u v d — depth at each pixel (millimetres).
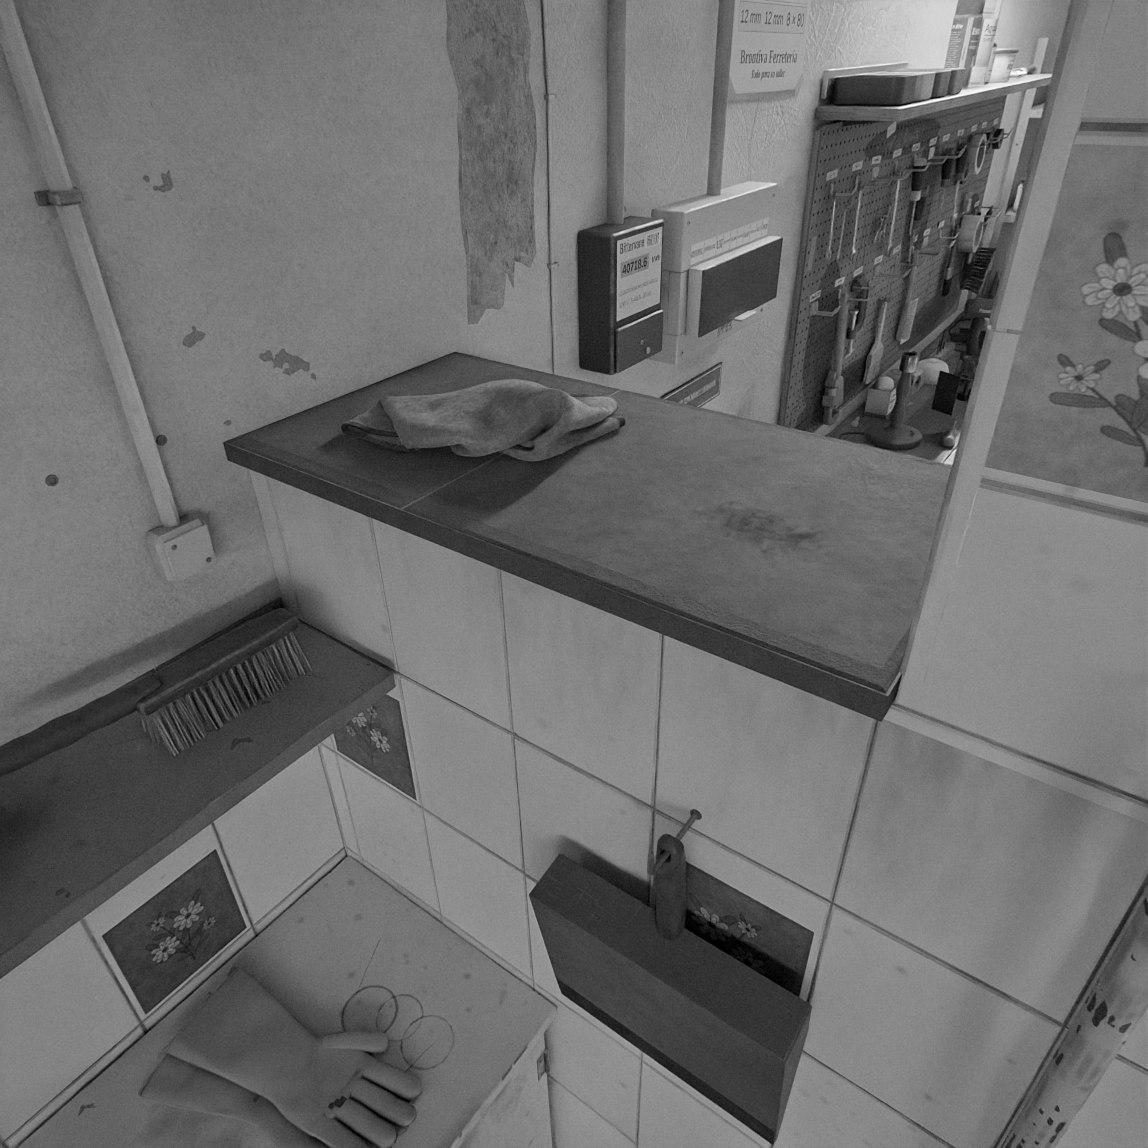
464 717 796
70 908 593
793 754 555
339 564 807
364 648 853
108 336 667
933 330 2904
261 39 710
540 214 1072
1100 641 398
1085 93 309
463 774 848
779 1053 606
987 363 372
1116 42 298
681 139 1284
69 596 725
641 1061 902
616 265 1134
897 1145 684
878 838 543
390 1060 916
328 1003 973
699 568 581
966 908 525
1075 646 407
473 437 729
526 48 960
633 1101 958
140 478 744
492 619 694
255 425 824
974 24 1929
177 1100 883
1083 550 384
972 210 2825
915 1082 633
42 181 612
